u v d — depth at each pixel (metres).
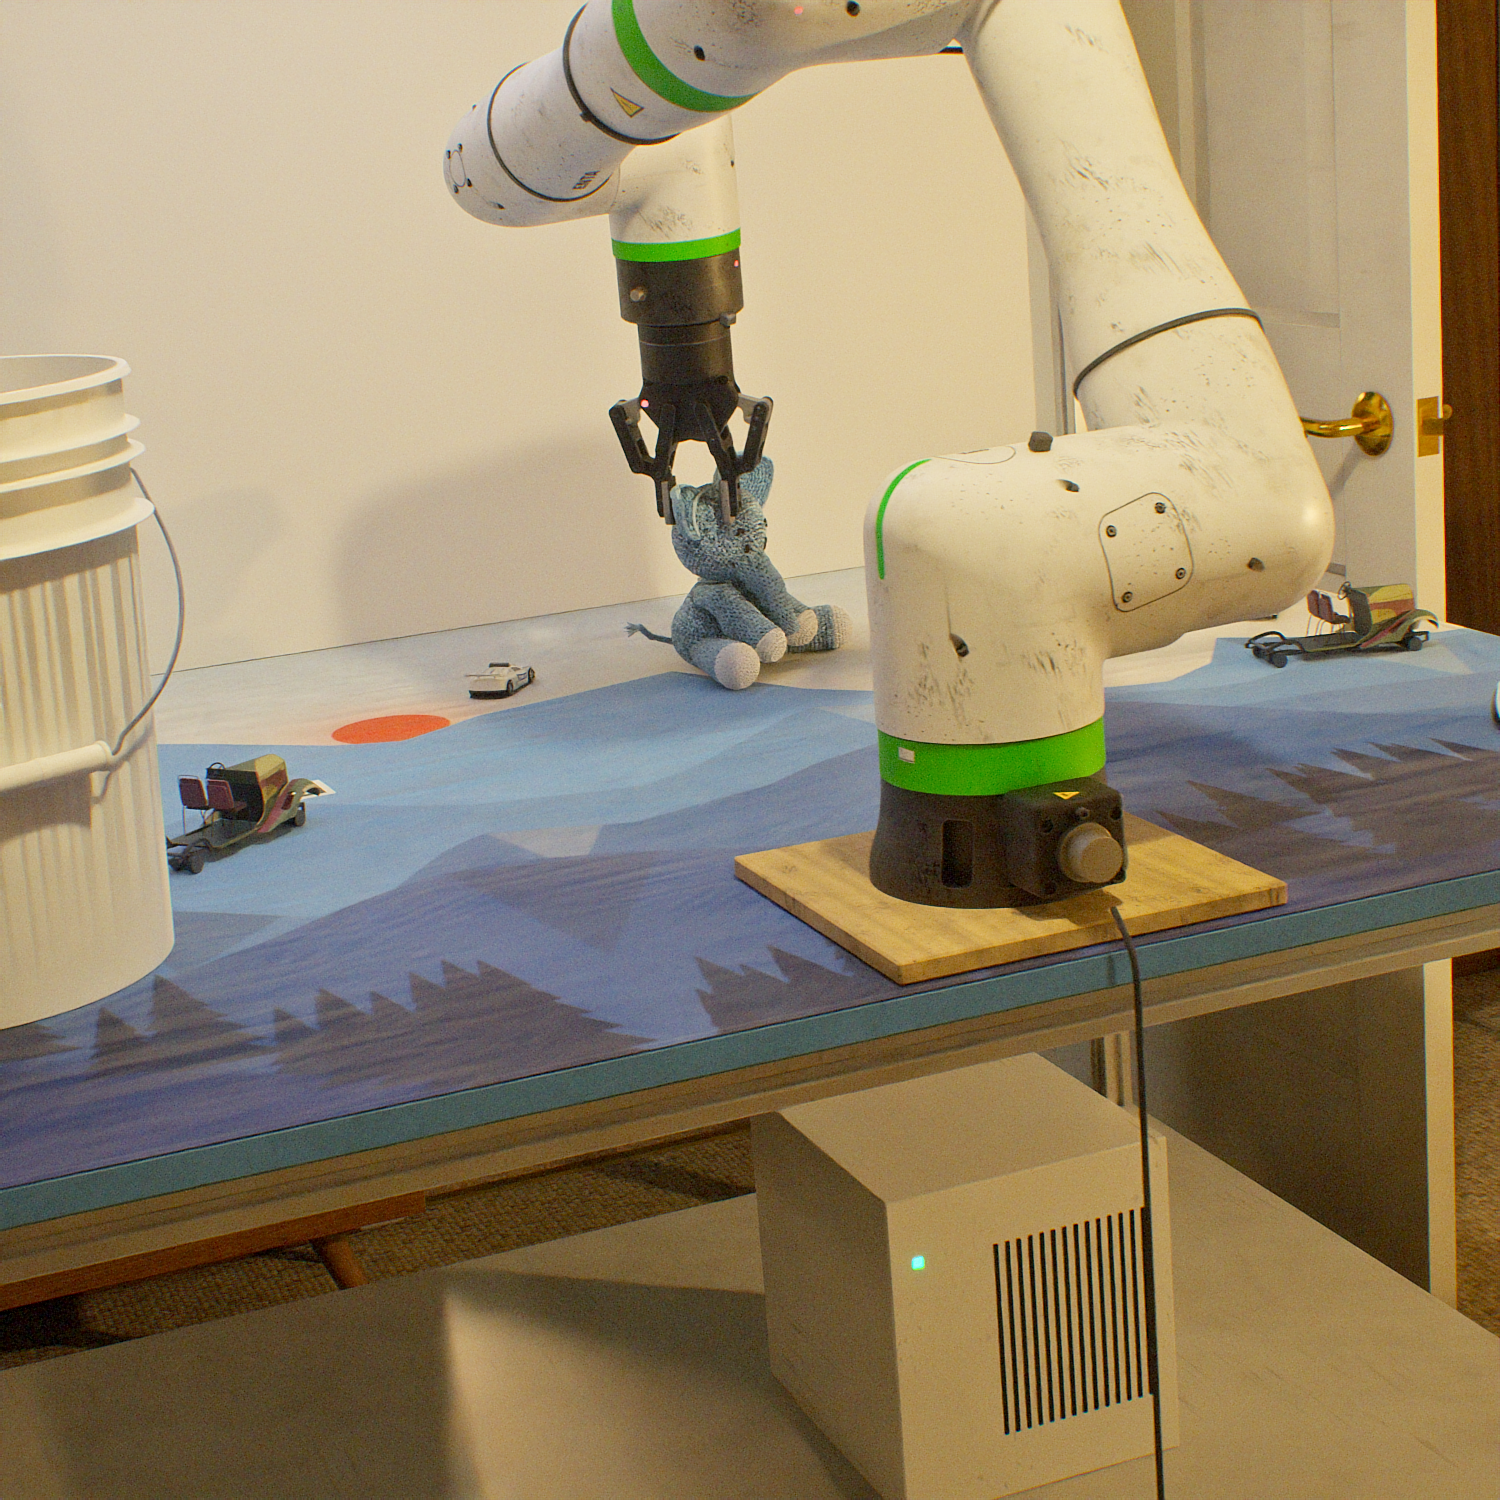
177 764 2.115
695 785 1.927
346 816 1.921
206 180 2.390
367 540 2.508
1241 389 1.620
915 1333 2.069
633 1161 3.436
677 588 2.631
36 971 1.530
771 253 2.599
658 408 2.190
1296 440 1.629
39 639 1.498
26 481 1.475
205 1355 2.487
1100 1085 2.901
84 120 2.342
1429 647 2.161
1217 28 2.781
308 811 1.943
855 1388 2.161
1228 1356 2.327
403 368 2.488
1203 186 2.859
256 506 2.463
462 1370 2.416
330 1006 1.521
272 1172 1.359
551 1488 2.201
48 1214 1.310
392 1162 1.390
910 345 2.672
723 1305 2.501
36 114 2.326
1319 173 2.670
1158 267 1.643
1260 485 1.600
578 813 1.879
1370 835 1.678
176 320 2.404
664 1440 2.263
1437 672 2.077
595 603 2.603
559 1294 2.552
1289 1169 3.019
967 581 1.516
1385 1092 2.822
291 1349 2.485
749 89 1.722
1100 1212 2.111
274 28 2.386
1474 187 3.610
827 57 1.681
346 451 2.484
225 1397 2.402
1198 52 2.826
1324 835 1.686
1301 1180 3.000
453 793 1.960
